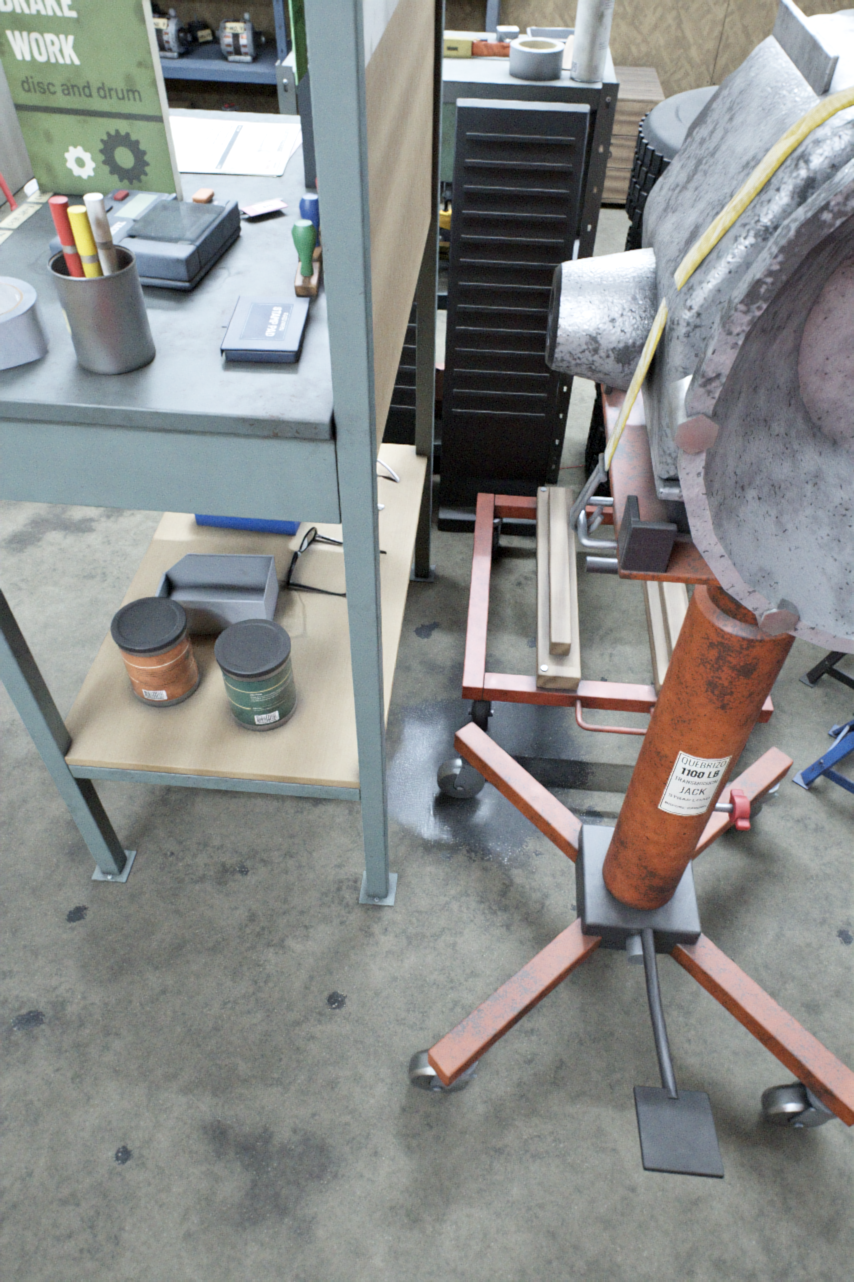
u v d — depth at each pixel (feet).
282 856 5.043
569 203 5.675
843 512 1.963
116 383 2.714
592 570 3.395
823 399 1.893
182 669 4.225
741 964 4.671
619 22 11.734
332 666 4.550
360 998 4.494
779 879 5.024
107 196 3.414
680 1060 4.326
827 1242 3.826
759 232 1.697
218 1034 4.355
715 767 3.306
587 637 6.325
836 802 5.397
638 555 2.177
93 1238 3.768
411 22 3.210
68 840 5.082
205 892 4.878
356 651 3.386
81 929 4.713
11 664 3.621
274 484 2.827
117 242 3.134
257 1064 4.263
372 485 2.802
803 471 1.923
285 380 2.753
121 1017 4.401
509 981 4.032
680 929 4.109
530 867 5.035
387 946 4.688
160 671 4.140
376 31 2.409
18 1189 3.885
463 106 5.423
